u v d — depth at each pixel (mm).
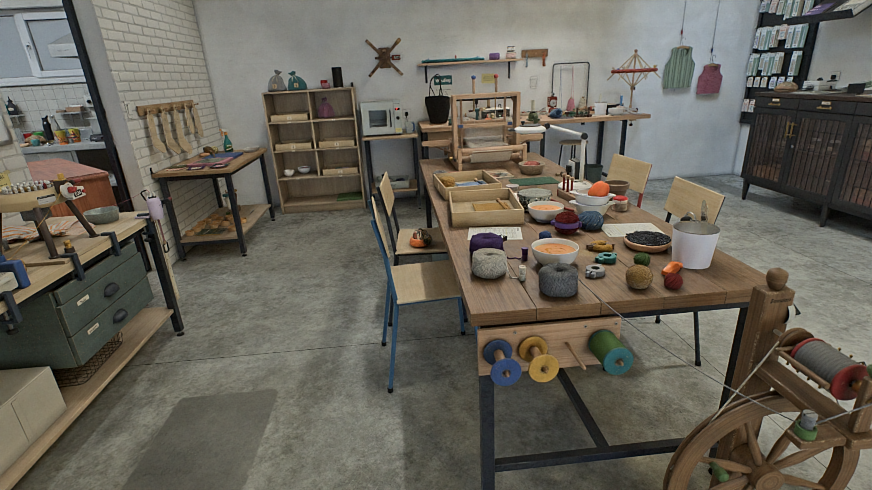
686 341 2320
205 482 1647
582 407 1683
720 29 4998
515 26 4803
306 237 4165
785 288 1010
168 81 3865
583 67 5010
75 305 1760
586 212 1796
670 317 2545
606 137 5306
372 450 1749
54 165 3043
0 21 4504
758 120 4269
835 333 2319
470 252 1598
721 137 5430
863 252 3232
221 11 4517
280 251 3856
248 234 4335
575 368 2159
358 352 2378
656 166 5484
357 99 4917
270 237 4218
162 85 3760
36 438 1640
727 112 5330
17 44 4585
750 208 4299
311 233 4267
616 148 5363
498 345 1224
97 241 1921
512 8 4740
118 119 3199
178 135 3850
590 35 4900
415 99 4970
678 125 5332
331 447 1773
